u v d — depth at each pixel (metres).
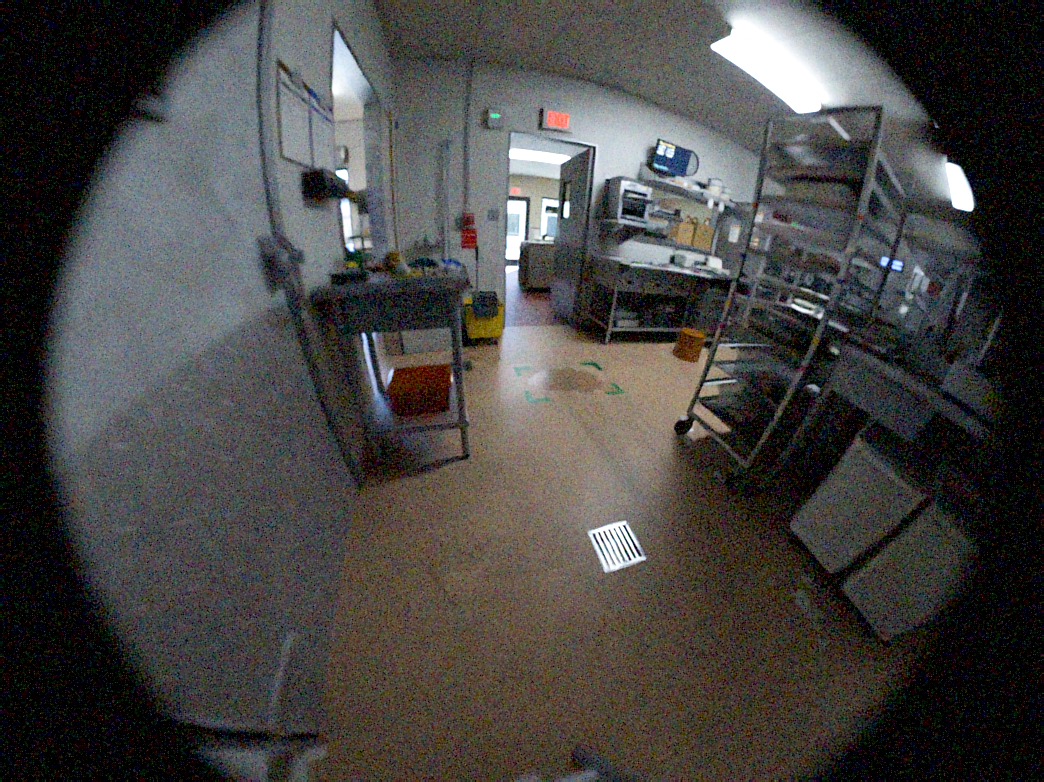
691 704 0.517
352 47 0.742
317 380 0.868
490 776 0.388
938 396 0.409
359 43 0.795
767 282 0.980
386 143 1.638
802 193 0.736
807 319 0.981
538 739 0.476
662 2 0.767
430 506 1.141
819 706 0.385
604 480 1.323
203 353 0.366
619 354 2.680
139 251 0.202
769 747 0.345
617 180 2.294
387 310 0.960
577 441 1.565
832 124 1.156
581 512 1.161
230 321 0.443
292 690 0.375
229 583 0.338
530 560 0.966
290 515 0.605
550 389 2.036
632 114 2.088
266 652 0.359
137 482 0.205
